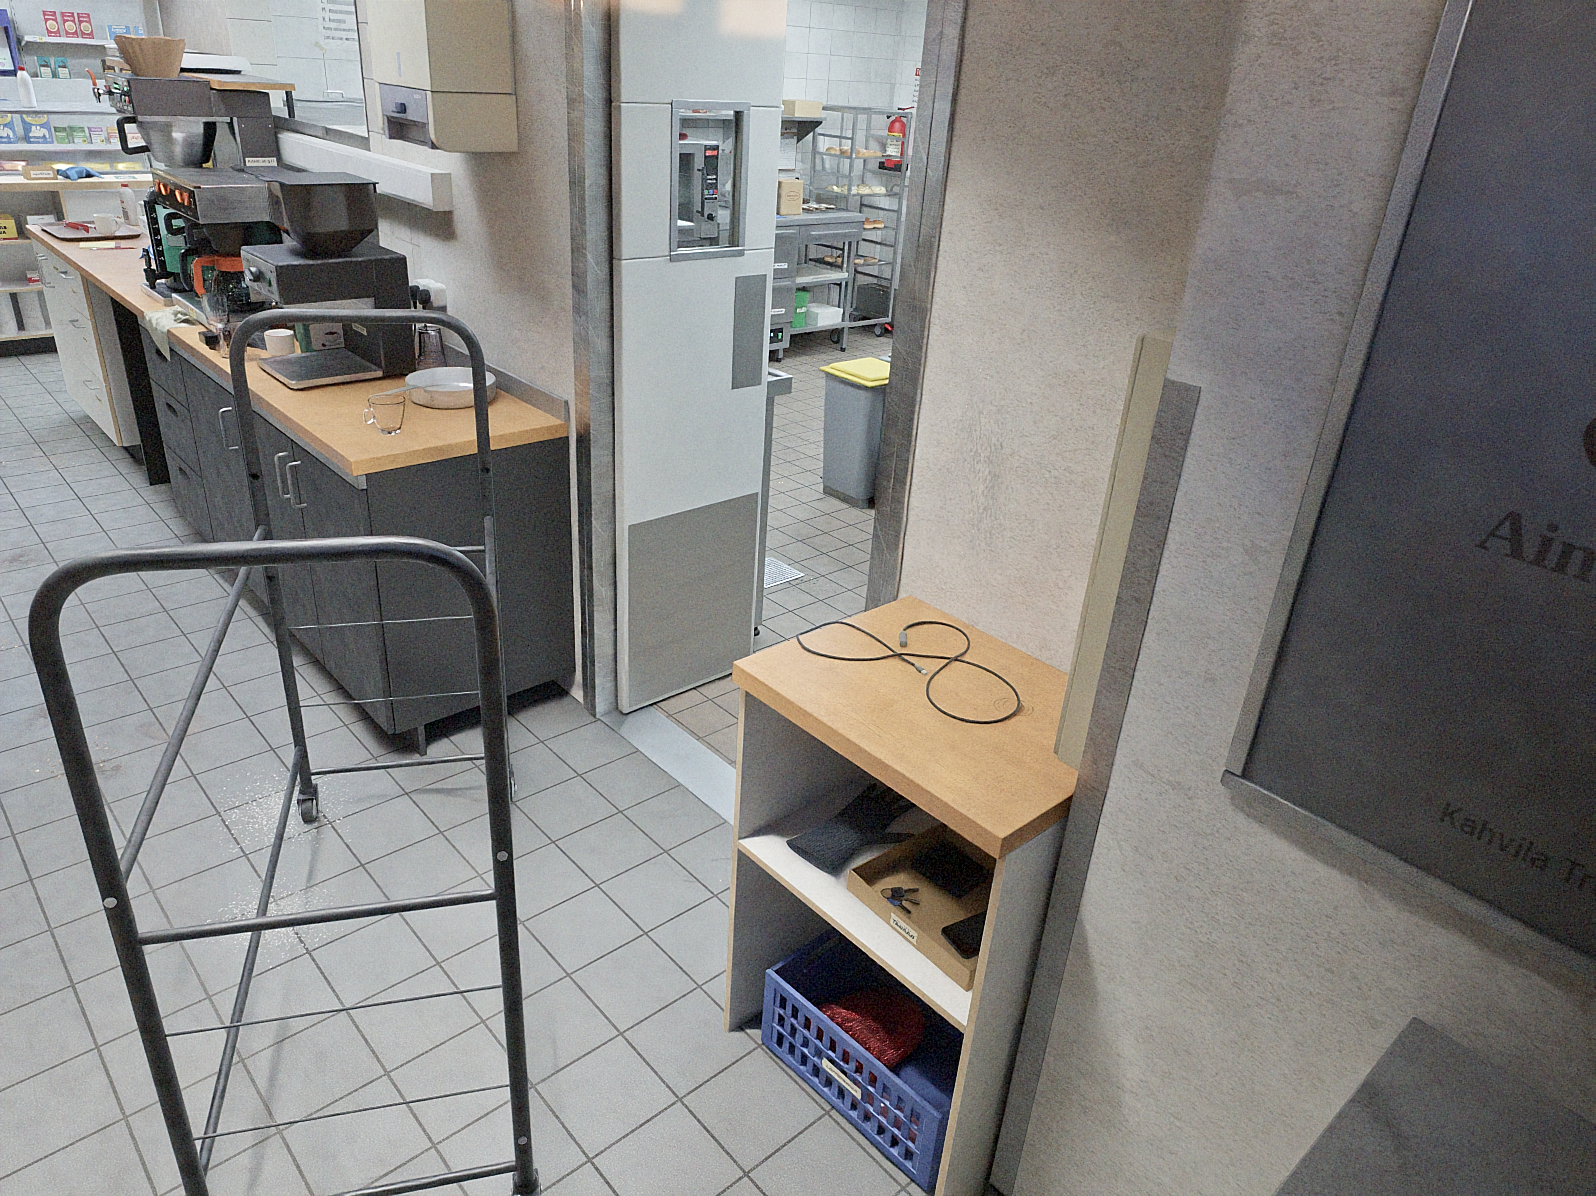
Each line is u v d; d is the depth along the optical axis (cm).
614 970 236.6
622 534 298.7
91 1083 203.6
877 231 808.7
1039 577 187.8
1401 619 112.6
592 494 292.0
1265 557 122.6
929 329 191.9
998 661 190.2
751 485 324.3
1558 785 105.6
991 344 182.8
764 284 298.8
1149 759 141.4
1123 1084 159.6
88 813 131.9
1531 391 99.0
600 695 321.1
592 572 302.4
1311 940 130.6
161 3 454.8
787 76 703.5
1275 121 110.0
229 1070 183.8
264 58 415.3
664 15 249.7
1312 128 107.6
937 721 171.6
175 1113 155.8
